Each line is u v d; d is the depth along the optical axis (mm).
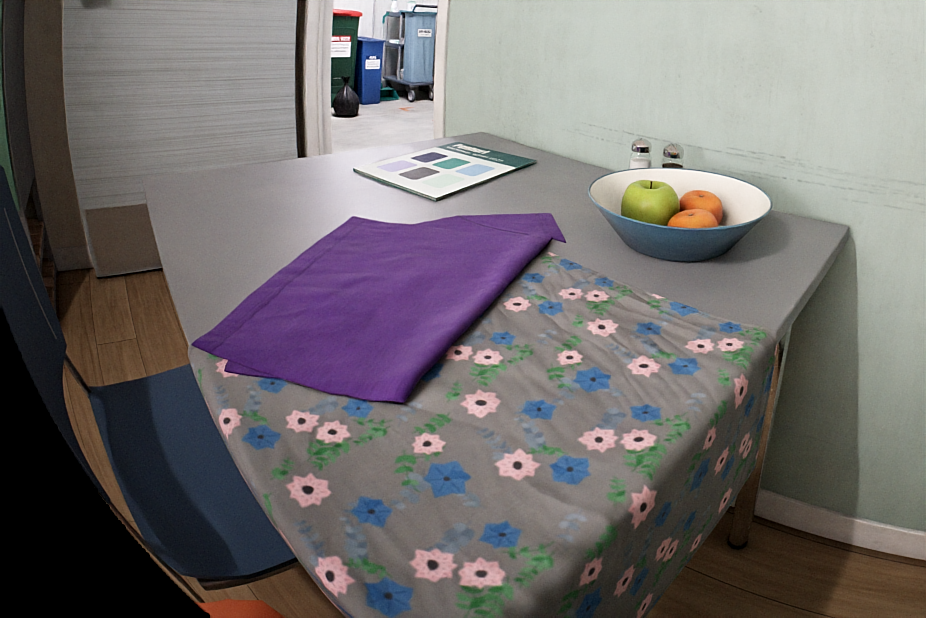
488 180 783
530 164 903
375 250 478
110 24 925
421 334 352
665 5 915
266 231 449
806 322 799
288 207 526
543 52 1052
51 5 718
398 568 140
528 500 217
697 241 553
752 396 392
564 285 493
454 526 183
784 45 817
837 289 776
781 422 817
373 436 231
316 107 1737
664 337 421
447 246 525
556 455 260
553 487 231
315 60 1723
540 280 495
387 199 633
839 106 777
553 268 527
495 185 769
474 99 1162
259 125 1498
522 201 718
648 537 242
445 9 1202
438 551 161
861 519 730
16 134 461
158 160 1109
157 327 805
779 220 748
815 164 795
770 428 713
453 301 415
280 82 1576
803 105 803
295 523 135
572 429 288
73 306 579
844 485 756
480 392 307
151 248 1039
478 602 134
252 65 1464
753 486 717
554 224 646
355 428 232
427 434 250
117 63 959
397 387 275
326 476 182
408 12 4770
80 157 800
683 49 899
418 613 115
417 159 816
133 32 1014
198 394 376
